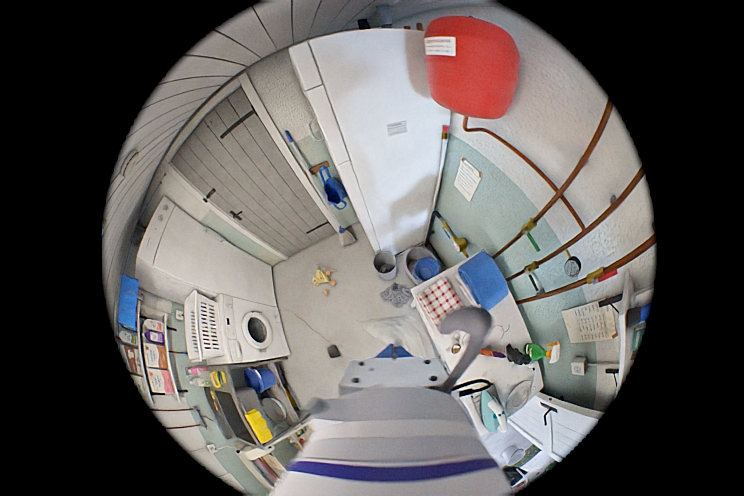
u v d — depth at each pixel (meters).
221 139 0.493
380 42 0.180
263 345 1.065
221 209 0.892
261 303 1.374
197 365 0.502
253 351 0.927
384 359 0.141
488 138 0.430
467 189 0.740
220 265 0.982
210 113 0.295
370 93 0.360
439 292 0.631
